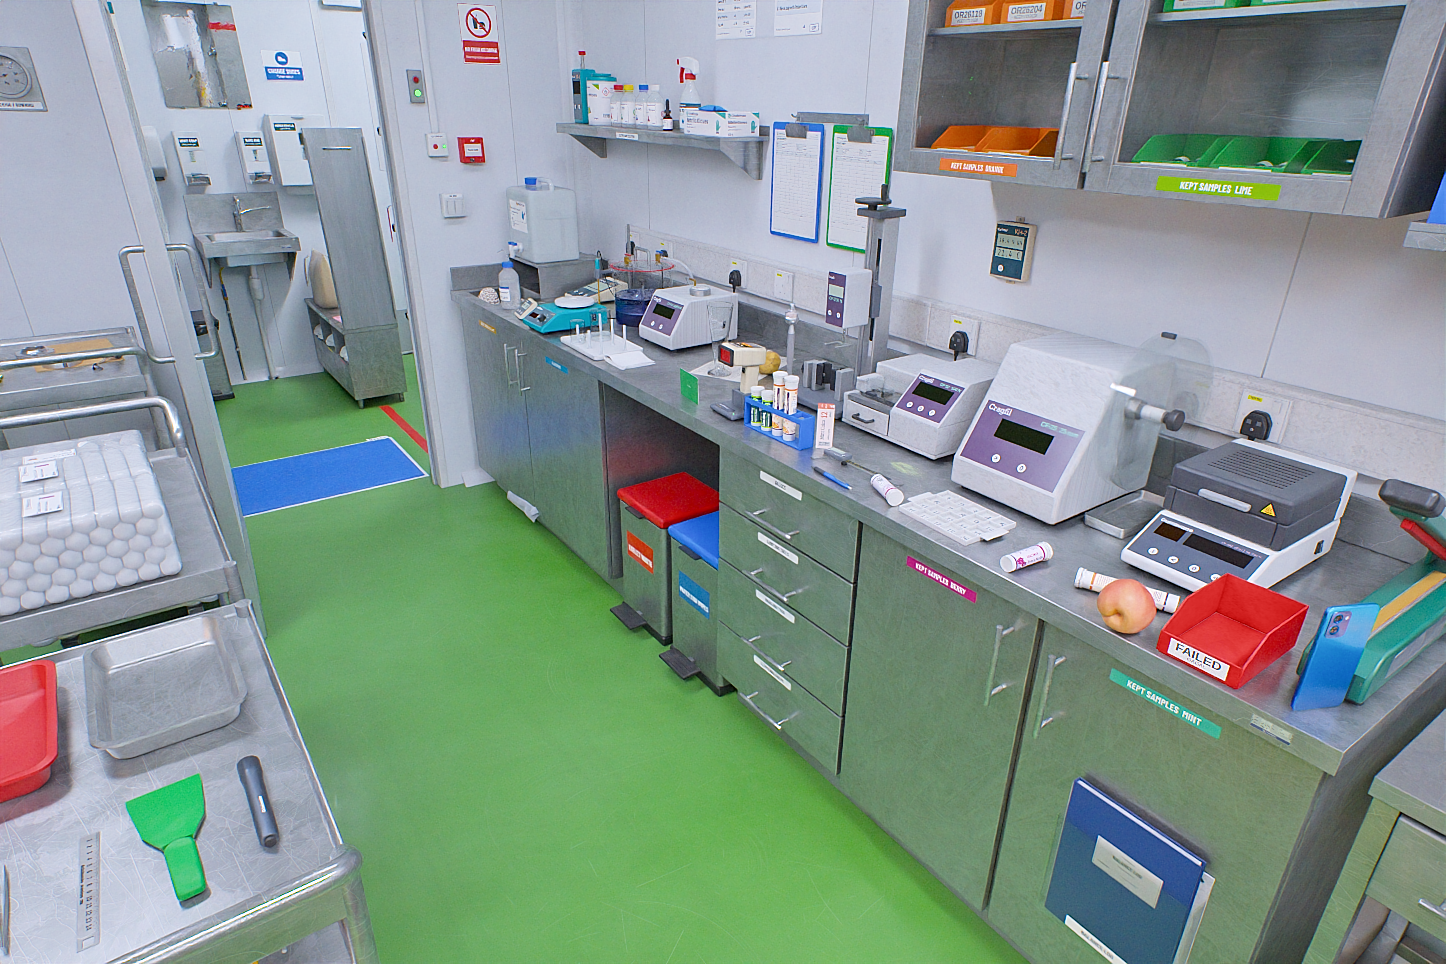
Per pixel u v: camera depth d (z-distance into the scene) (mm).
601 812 2128
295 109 4837
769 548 2074
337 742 2345
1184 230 1728
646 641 2786
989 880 1731
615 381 2474
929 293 2294
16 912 883
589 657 2704
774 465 1933
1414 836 1070
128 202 2845
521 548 3339
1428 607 1258
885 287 2190
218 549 1560
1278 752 1181
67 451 1709
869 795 1981
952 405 1882
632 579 2835
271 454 4154
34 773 1005
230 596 1488
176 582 1430
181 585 1436
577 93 3308
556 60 3468
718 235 3003
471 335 3465
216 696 1186
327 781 2215
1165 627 1262
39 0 2559
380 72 3128
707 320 2710
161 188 4615
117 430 3043
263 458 4108
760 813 2131
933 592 1650
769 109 2636
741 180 2828
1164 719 1310
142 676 1225
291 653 2708
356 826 2082
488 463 3682
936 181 2190
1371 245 1487
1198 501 1470
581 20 3401
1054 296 1995
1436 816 1051
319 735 2370
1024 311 2070
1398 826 1082
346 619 2882
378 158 5212
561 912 1871
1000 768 1617
